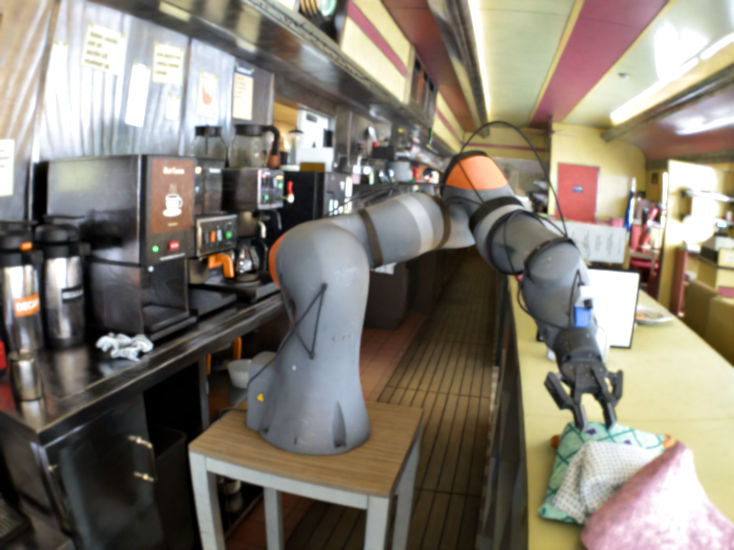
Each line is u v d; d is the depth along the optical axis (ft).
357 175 14.917
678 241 17.843
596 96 21.928
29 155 4.336
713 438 2.406
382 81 12.550
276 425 3.261
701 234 17.481
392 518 6.456
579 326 2.500
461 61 15.580
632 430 2.190
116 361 3.866
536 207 36.862
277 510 4.385
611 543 1.517
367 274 3.183
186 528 4.787
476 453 8.334
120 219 4.215
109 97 5.452
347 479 2.897
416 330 15.842
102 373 3.578
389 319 15.743
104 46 5.139
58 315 3.983
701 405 2.934
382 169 17.328
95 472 3.071
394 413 3.858
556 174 33.119
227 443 3.219
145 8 5.358
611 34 12.509
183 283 4.993
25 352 2.942
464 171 3.575
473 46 14.086
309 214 8.193
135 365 3.838
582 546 1.681
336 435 3.273
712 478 1.962
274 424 3.276
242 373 6.053
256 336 7.093
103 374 3.562
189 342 4.536
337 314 3.069
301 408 3.197
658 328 5.079
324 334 3.102
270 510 4.391
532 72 19.271
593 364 2.379
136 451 3.587
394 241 3.453
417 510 6.658
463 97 23.986
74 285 4.085
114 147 5.713
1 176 3.974
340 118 14.300
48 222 4.057
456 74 18.938
